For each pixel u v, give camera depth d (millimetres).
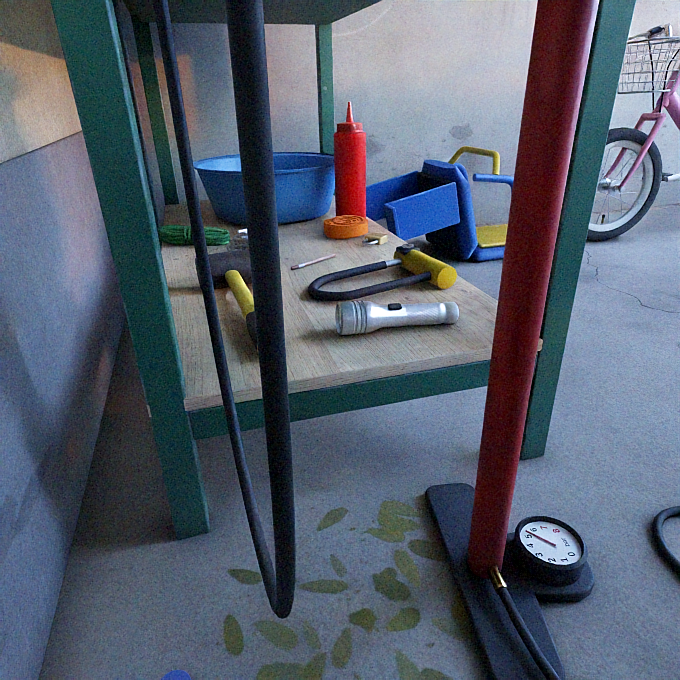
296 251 1028
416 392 628
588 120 538
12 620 442
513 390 443
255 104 86
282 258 987
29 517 506
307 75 1609
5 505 458
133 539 625
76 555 607
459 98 1774
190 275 907
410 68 1687
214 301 260
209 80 1540
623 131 1585
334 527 633
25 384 544
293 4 1061
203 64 1519
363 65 1643
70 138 947
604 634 507
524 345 423
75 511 648
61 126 909
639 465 725
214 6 1067
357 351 629
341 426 822
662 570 571
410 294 799
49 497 566
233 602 545
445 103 1768
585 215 588
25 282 591
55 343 666
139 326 496
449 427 813
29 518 505
